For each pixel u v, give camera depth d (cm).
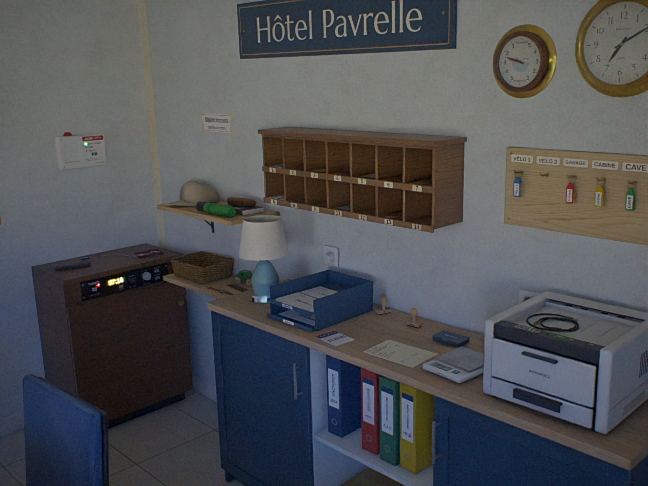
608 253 217.9
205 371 403.9
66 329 346.4
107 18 373.9
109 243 394.3
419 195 256.1
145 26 383.0
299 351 262.8
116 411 368.2
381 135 260.2
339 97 288.1
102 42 374.0
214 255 368.5
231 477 322.5
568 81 217.1
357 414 271.3
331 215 304.4
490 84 236.7
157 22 373.9
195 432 367.0
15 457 348.4
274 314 280.7
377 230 286.3
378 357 238.3
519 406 201.8
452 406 213.7
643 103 202.4
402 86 263.7
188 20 353.6
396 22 257.8
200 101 359.0
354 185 269.5
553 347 189.9
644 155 203.4
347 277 291.2
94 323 351.8
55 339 359.1
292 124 311.8
